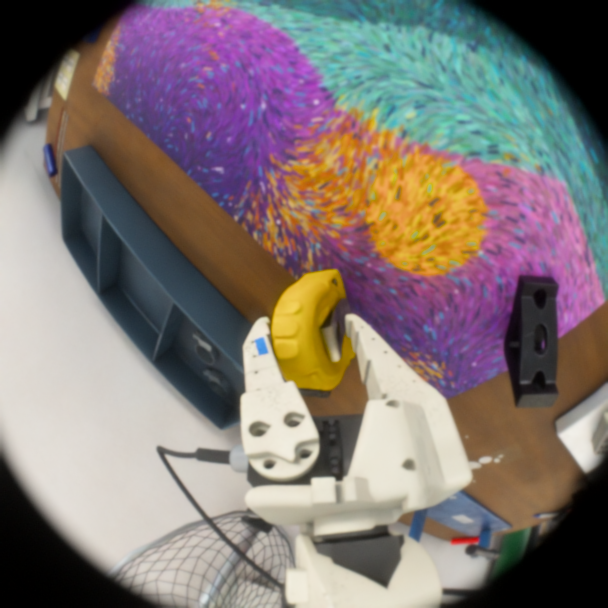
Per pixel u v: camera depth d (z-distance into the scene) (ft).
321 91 0.355
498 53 0.188
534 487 0.586
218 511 0.824
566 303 0.329
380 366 0.327
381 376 0.310
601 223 0.226
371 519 0.164
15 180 0.819
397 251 0.451
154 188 0.624
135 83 0.459
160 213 0.660
